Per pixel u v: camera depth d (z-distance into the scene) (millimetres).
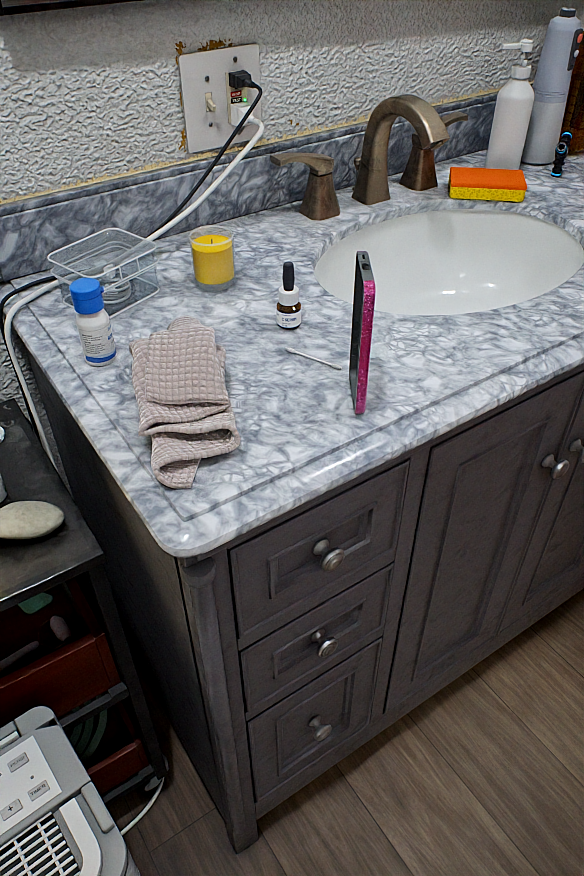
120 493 784
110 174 935
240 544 665
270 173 1054
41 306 868
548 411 886
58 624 1028
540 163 1224
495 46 1191
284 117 1037
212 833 1201
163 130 943
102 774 1106
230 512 611
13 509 791
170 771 1281
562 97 1159
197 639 723
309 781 1173
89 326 731
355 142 1111
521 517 1041
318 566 776
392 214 1098
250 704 870
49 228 908
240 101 975
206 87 937
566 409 913
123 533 879
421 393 728
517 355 780
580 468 1084
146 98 905
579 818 1216
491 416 810
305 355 776
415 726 1343
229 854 1176
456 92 1200
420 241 1161
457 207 1129
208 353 678
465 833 1198
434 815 1221
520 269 1161
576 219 1056
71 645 894
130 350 717
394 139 1154
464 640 1225
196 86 929
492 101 1235
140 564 857
